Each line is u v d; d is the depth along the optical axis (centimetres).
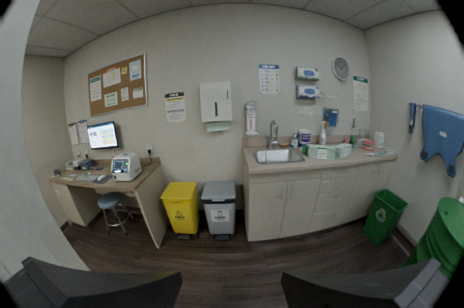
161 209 161.4
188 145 164.6
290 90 146.0
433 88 41.2
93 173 141.3
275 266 113.9
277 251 130.2
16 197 6.2
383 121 125.6
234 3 118.5
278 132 159.1
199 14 123.2
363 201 124.0
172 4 109.0
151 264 117.3
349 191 119.5
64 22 60.2
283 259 119.8
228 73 142.8
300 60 135.9
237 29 128.6
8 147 5.6
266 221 127.5
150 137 162.4
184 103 151.7
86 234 136.1
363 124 152.6
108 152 168.5
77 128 159.0
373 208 110.9
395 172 108.3
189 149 165.8
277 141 159.9
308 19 119.8
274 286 94.3
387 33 77.1
